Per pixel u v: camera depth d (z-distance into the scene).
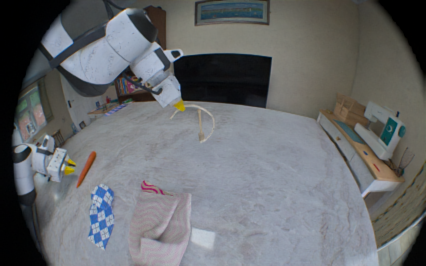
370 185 0.328
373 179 0.314
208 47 1.105
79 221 0.136
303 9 0.580
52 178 0.128
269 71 0.946
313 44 0.802
